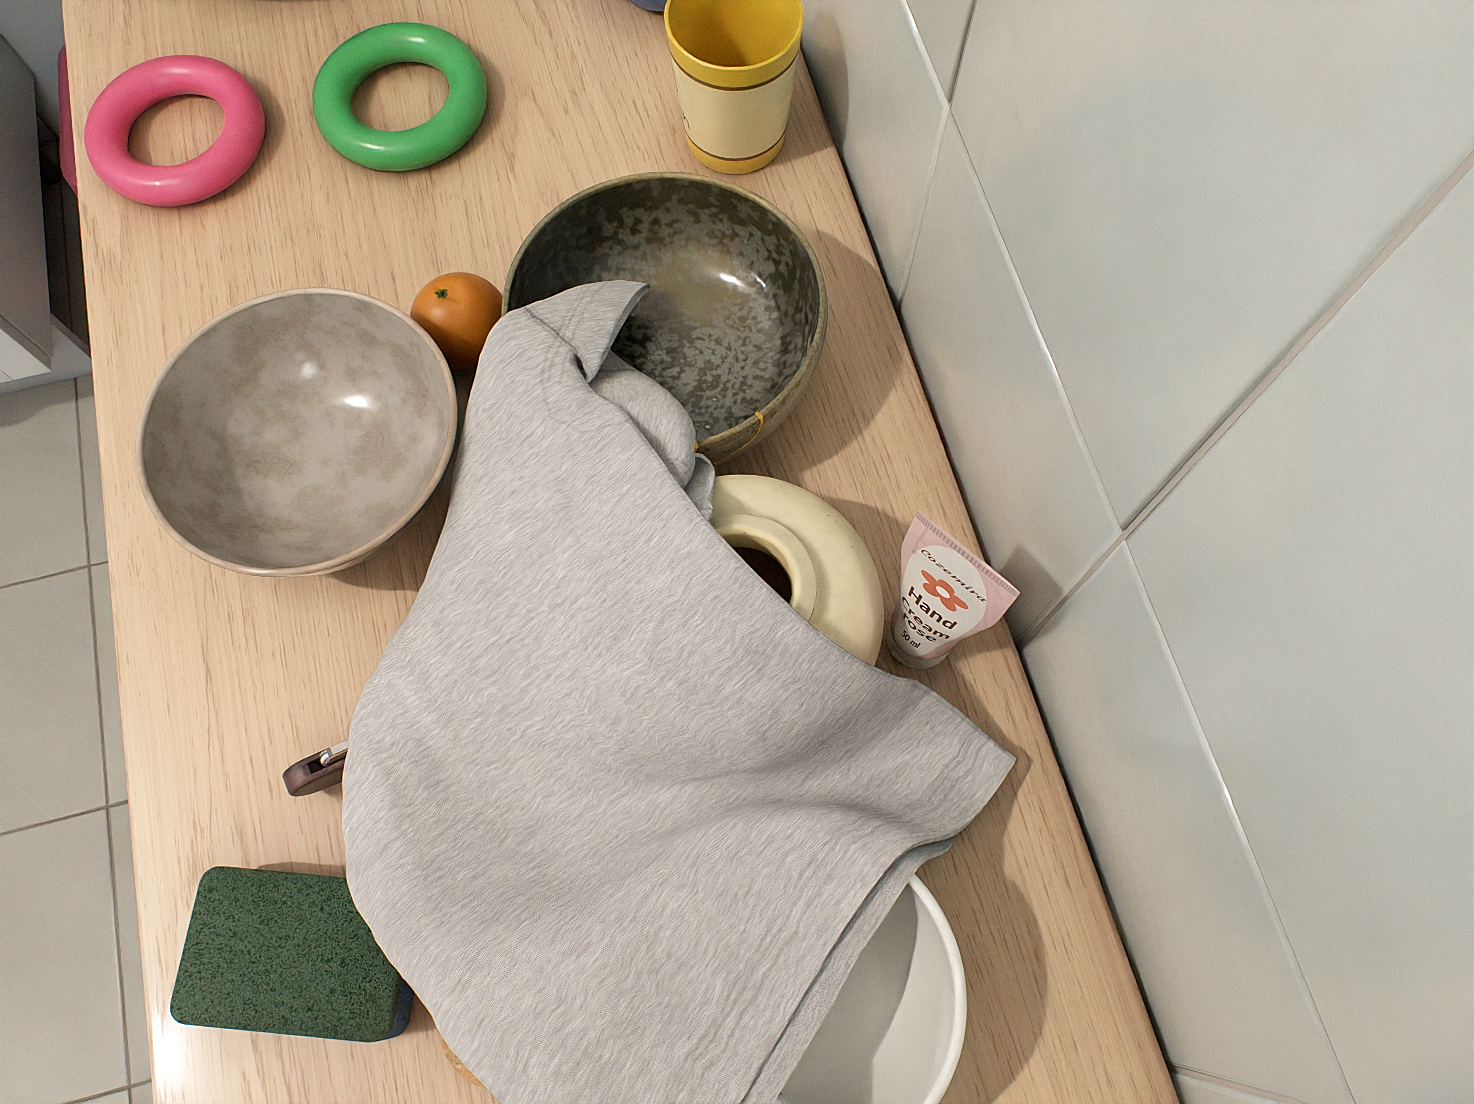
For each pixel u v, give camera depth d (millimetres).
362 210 638
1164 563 382
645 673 463
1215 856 401
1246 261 292
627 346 592
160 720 541
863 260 626
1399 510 258
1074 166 374
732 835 449
